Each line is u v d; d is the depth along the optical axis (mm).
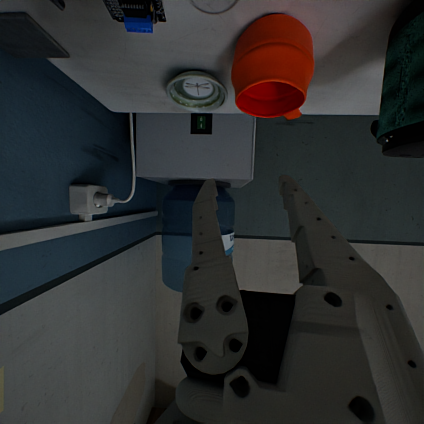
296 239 88
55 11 177
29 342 328
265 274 942
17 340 309
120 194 605
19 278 308
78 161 425
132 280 711
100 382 536
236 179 507
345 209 896
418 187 871
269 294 58
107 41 209
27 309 323
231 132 485
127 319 683
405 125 155
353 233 903
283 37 169
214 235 81
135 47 216
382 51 211
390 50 171
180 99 300
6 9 177
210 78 235
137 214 700
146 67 249
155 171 504
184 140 493
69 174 401
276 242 925
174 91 280
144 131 496
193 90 284
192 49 217
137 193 727
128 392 709
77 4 170
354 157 874
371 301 52
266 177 902
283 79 178
